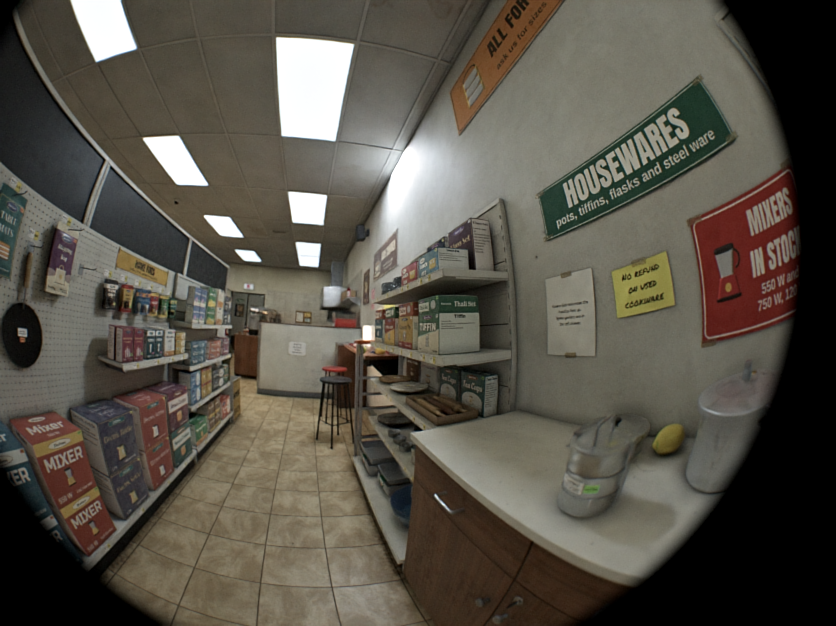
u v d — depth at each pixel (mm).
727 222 184
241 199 3912
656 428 278
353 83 1909
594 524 137
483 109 1301
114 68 1193
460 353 981
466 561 290
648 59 324
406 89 1955
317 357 4037
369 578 510
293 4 1181
